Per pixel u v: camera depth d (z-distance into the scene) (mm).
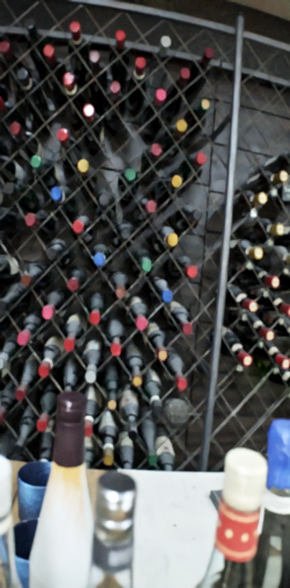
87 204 1207
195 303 1280
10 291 1035
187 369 1322
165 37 941
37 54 1003
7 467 204
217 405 1346
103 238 1255
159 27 1285
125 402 1128
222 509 220
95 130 1026
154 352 1062
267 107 1307
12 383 1119
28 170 1207
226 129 1291
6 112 962
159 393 1082
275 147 1320
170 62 1249
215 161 1261
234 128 1027
